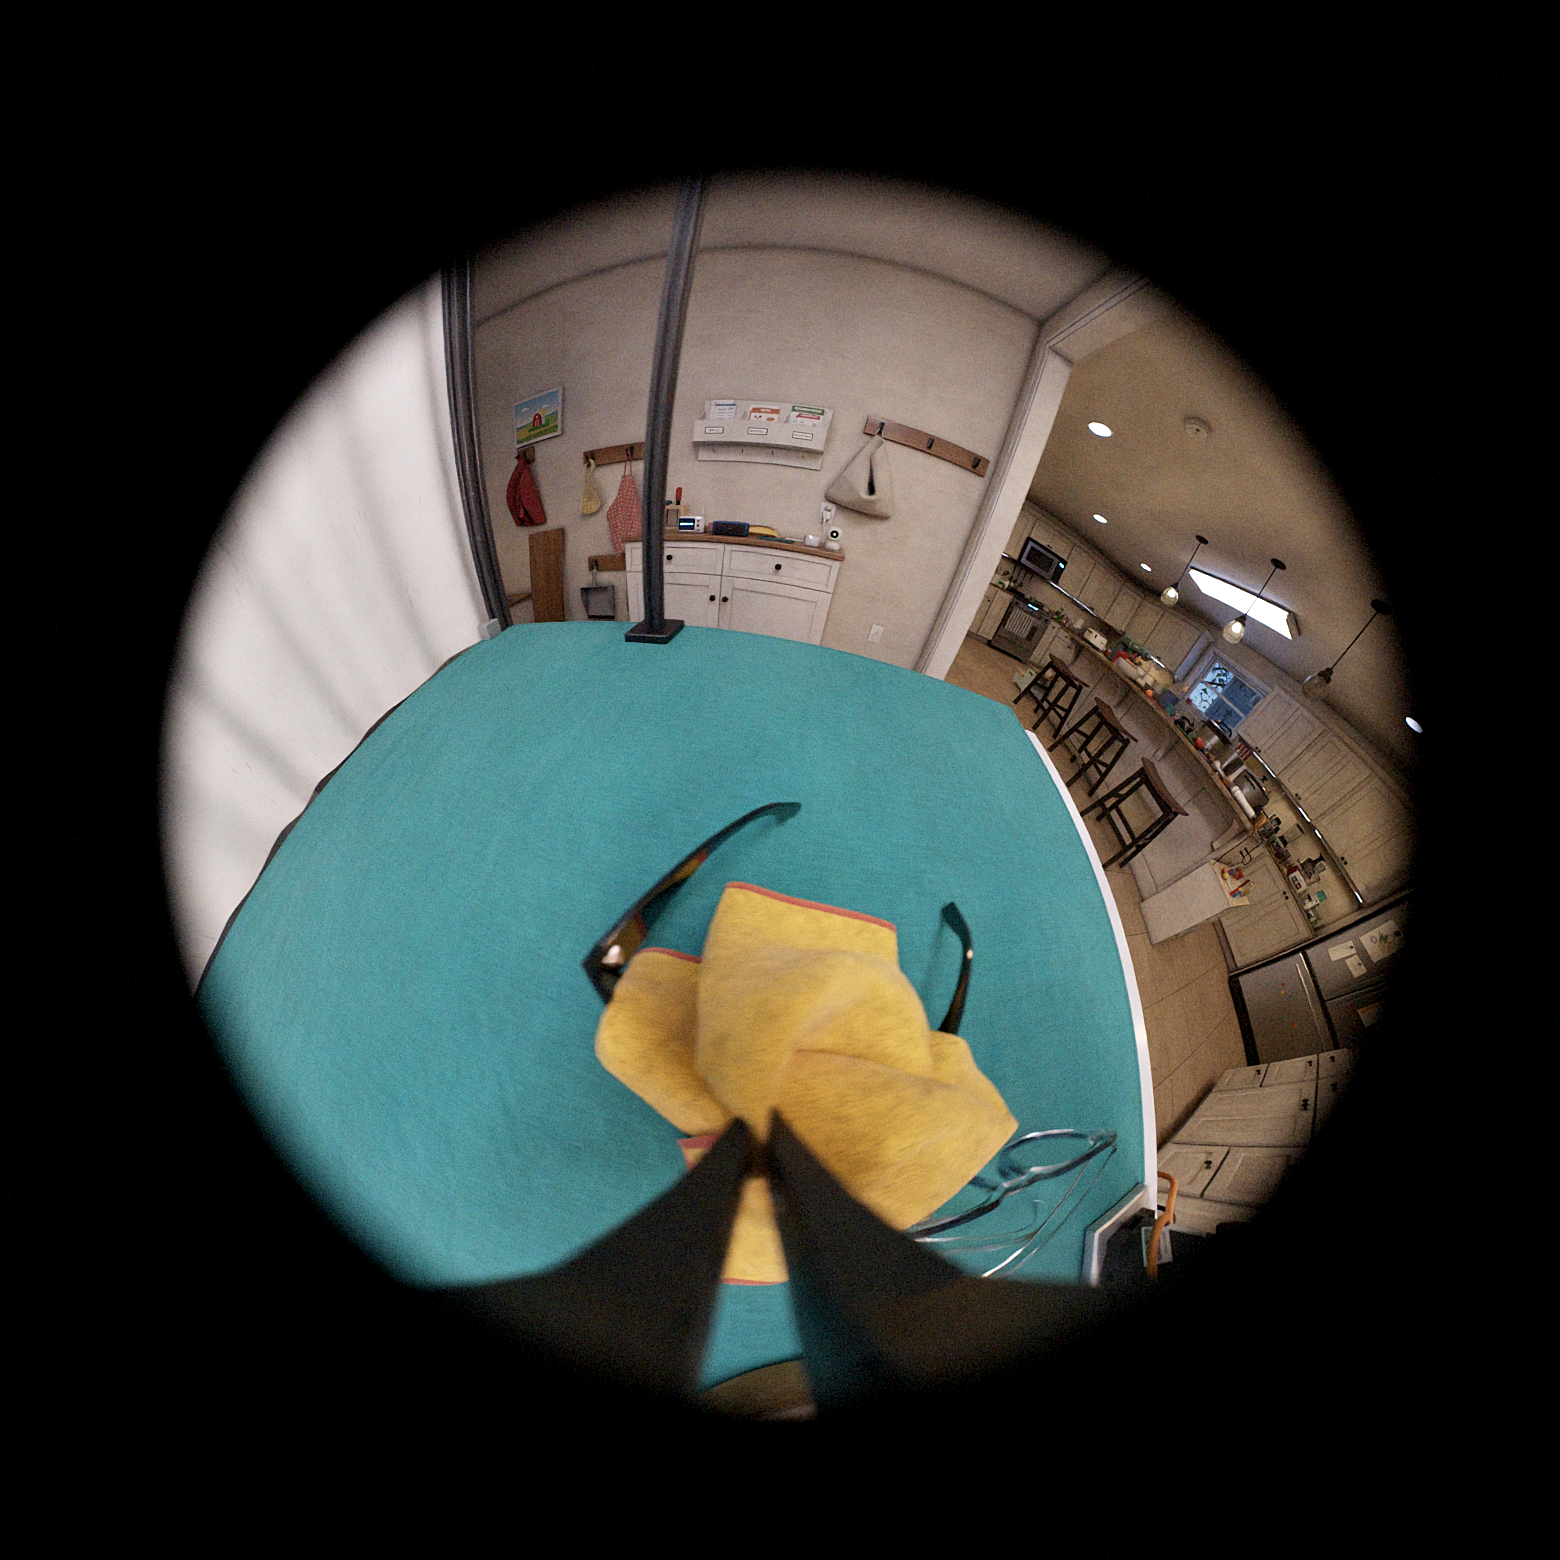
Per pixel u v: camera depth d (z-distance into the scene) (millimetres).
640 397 601
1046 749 2025
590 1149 59
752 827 191
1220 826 695
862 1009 95
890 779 240
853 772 237
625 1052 68
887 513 1046
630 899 147
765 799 206
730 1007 79
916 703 330
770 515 1165
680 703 257
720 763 219
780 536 1193
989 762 287
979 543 978
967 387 465
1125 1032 109
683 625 357
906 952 153
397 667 176
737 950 119
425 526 128
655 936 138
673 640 335
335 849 80
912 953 153
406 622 168
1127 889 1212
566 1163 50
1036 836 231
